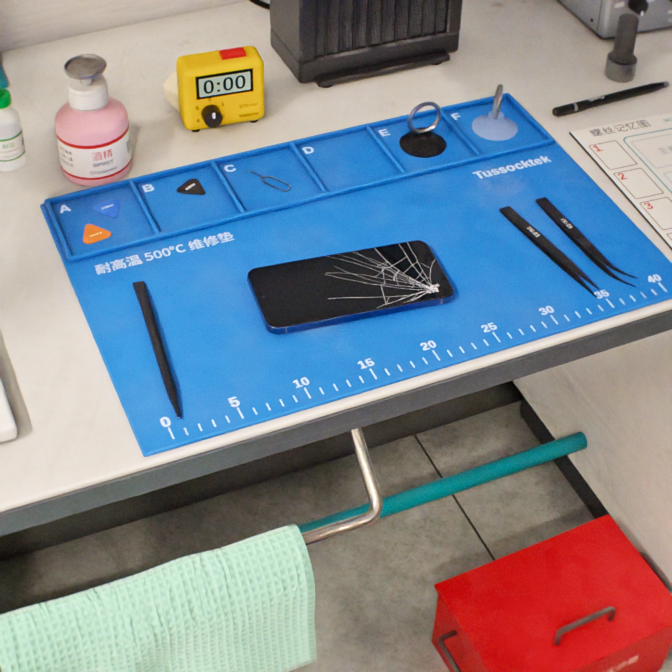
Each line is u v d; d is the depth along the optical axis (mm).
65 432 849
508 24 1272
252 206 1030
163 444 838
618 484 1674
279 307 925
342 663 1609
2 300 948
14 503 804
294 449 1813
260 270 955
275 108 1146
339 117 1136
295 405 866
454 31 1198
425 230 1010
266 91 1167
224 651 886
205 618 853
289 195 1042
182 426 850
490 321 932
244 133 1115
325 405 872
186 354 902
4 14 1200
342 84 1178
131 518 1768
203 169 1068
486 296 952
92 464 829
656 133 1125
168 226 1010
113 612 826
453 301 948
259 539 862
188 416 857
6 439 834
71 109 1029
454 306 943
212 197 1039
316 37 1146
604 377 1637
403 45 1184
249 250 988
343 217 1021
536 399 1846
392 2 1154
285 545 862
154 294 949
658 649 1546
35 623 810
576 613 1518
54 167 1075
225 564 851
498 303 947
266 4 1270
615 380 1611
